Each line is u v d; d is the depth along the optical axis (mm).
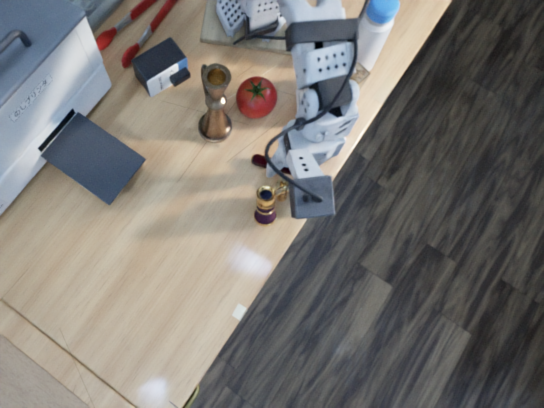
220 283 510
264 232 527
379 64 591
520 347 1312
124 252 519
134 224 528
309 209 398
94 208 533
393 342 1312
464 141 1492
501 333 1322
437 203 1431
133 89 577
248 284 510
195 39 599
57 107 488
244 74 585
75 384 479
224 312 501
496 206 1430
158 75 539
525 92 1545
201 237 524
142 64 542
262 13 505
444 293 1353
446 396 1273
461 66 1571
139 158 513
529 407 1267
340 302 1343
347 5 616
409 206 1428
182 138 559
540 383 1285
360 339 1314
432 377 1287
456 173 1460
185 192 539
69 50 447
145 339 492
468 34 1608
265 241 524
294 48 378
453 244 1395
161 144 556
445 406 1266
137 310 501
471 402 1269
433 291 1354
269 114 569
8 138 446
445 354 1304
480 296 1351
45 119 482
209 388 1273
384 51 597
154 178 544
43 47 416
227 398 1266
